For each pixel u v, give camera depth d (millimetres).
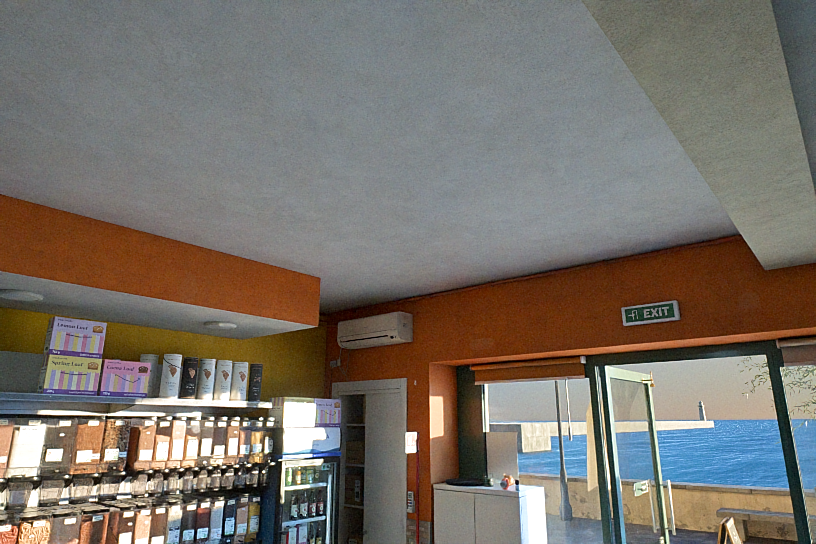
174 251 3191
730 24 1123
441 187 2487
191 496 3655
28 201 2638
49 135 2024
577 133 2016
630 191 2524
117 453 3160
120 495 3571
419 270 3856
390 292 4516
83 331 3192
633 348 3566
